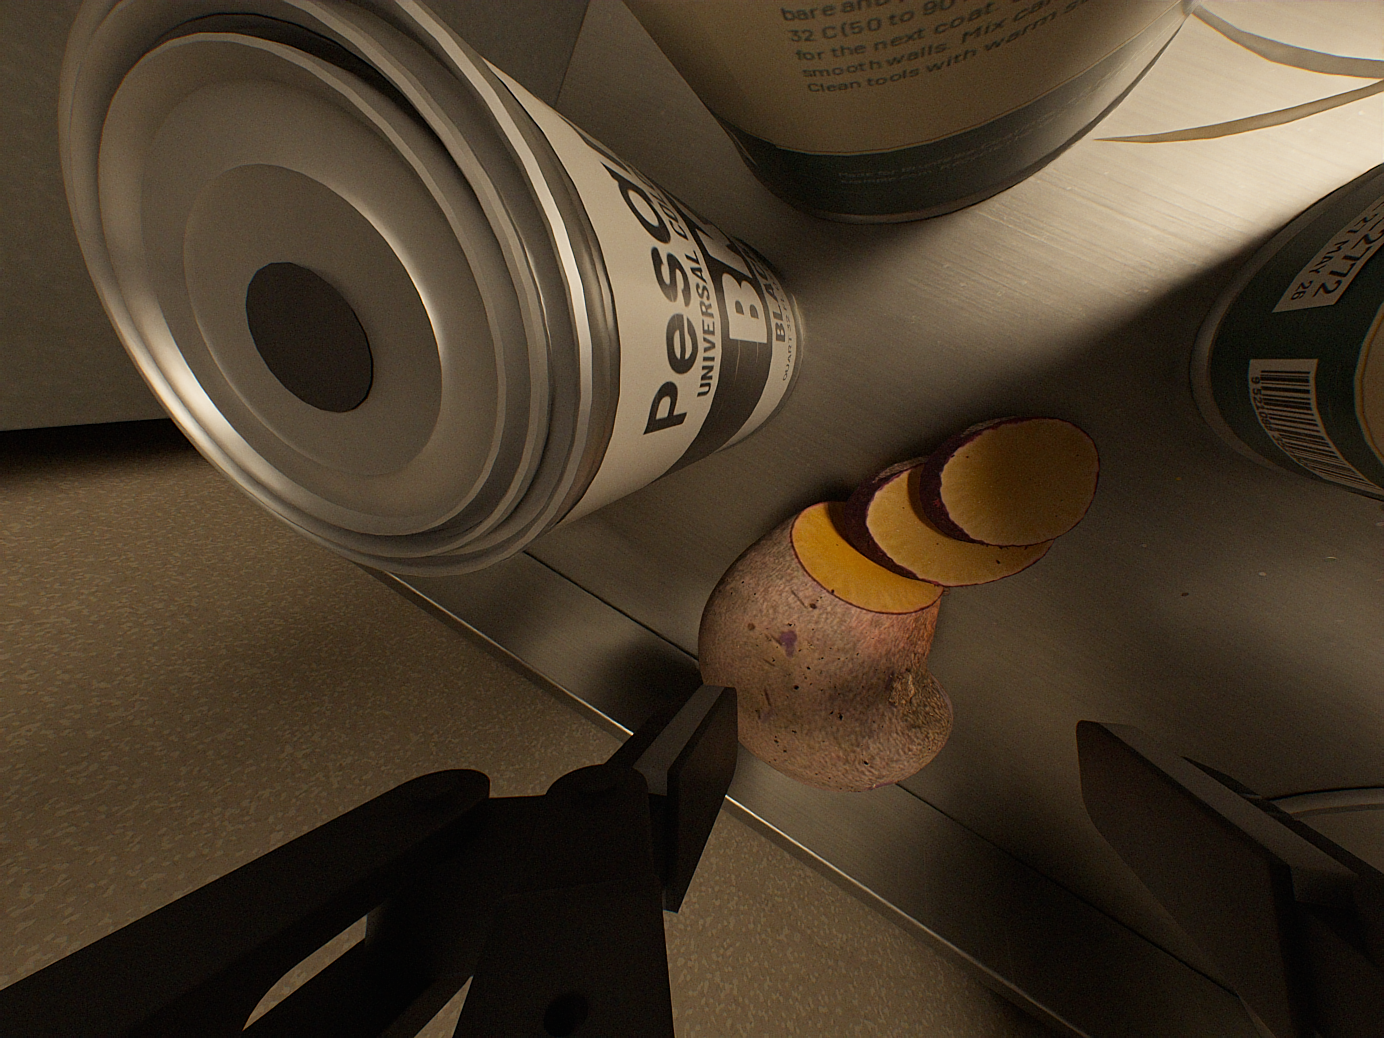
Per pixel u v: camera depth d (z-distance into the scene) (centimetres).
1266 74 9.7
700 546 20.8
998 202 12.2
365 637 19.8
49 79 11.2
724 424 11.3
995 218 12.3
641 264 6.1
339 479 8.5
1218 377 11.2
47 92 11.3
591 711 19.2
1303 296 8.8
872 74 6.4
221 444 8.8
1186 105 10.3
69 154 7.0
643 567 22.6
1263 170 10.3
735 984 15.2
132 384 16.9
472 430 6.7
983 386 14.1
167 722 14.8
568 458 5.9
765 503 18.6
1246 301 10.4
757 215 14.3
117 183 6.8
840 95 7.0
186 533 20.4
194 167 6.5
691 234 8.2
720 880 17.6
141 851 12.4
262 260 6.7
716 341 8.6
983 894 19.4
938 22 5.5
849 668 13.0
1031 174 11.7
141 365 8.5
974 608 17.2
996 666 17.9
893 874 18.5
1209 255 11.2
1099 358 12.8
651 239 6.6
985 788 20.7
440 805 5.2
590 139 6.6
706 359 8.4
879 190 10.8
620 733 19.1
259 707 16.1
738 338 9.7
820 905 18.3
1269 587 13.6
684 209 8.9
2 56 10.5
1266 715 15.1
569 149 5.4
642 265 6.2
